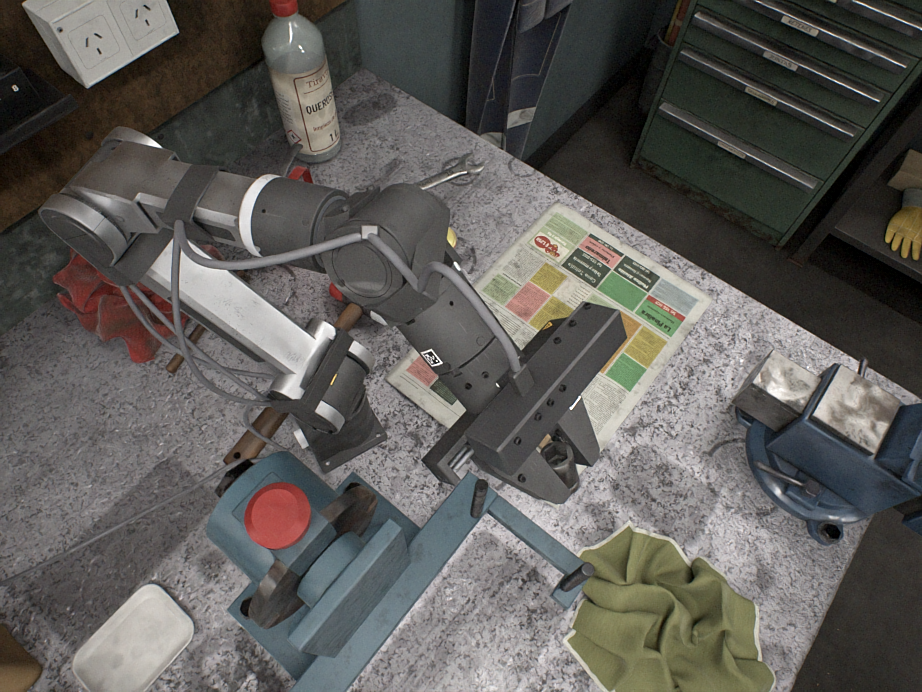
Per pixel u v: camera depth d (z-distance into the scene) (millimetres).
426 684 660
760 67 1688
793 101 1680
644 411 815
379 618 500
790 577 720
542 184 998
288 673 662
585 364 383
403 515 732
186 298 569
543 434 371
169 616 684
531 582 711
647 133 2090
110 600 692
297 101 897
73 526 729
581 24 1803
